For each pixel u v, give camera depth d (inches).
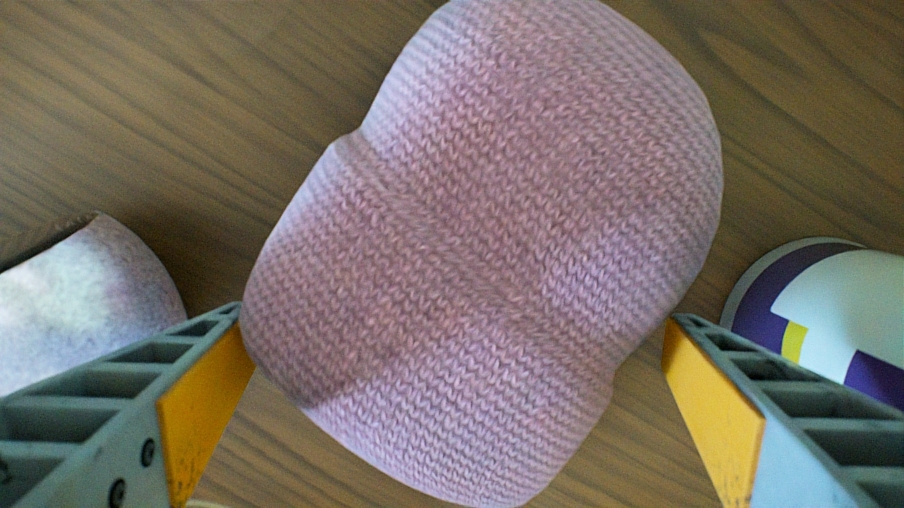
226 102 5.62
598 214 3.80
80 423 3.30
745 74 5.98
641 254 3.92
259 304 4.10
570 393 4.08
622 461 6.40
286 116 5.68
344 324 3.82
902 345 4.25
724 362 4.00
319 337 3.86
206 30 5.52
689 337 4.50
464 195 3.78
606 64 3.82
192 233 5.74
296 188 5.77
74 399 3.34
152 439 3.37
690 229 4.03
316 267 3.90
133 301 4.59
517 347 3.88
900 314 4.43
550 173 3.73
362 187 3.87
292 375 3.96
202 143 5.65
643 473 6.44
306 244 3.97
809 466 2.95
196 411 3.85
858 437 3.23
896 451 3.25
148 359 4.13
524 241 3.82
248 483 6.10
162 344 4.15
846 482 2.74
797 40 5.97
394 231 3.77
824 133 6.12
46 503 2.53
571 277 3.89
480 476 4.11
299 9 5.56
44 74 5.46
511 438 4.05
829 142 6.13
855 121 6.13
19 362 4.21
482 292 3.81
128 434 3.14
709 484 6.52
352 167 3.98
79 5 5.41
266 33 5.57
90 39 5.45
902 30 6.05
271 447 6.07
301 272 3.95
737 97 6.00
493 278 3.85
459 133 3.76
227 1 5.50
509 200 3.76
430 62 3.92
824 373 4.80
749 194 6.14
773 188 6.15
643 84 3.88
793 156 6.12
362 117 5.73
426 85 3.89
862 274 5.08
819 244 6.03
